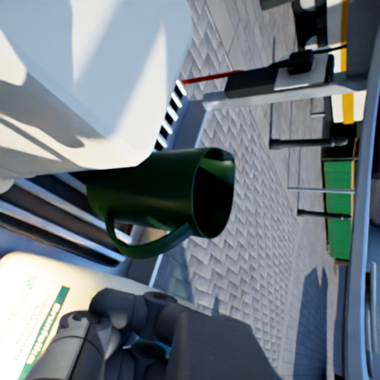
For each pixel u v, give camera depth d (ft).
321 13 14.477
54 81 0.499
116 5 0.605
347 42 1.542
